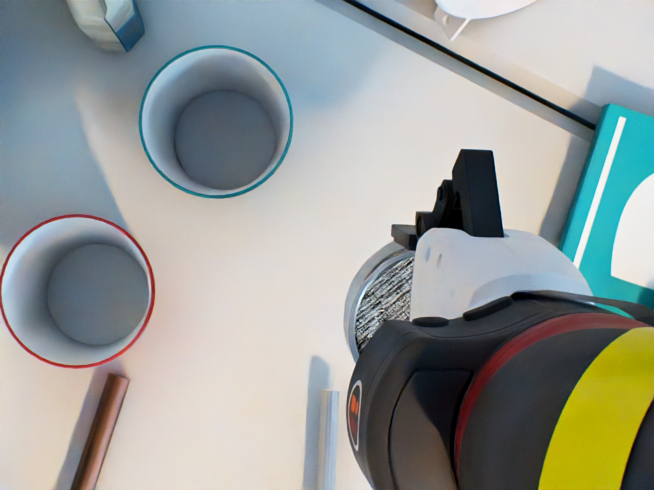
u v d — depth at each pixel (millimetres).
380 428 580
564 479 476
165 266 966
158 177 968
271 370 963
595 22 972
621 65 971
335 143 969
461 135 969
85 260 962
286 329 964
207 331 964
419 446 580
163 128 931
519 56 971
